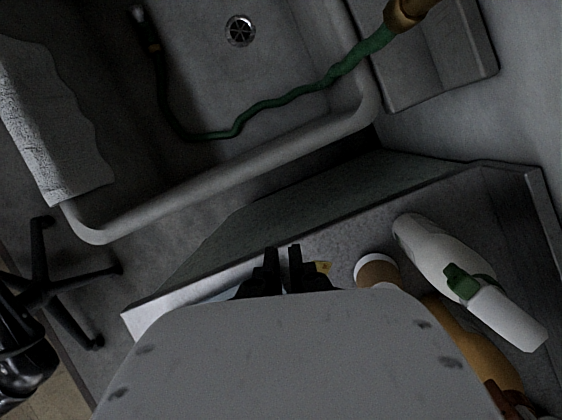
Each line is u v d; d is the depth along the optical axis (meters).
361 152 1.395
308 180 1.278
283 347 0.096
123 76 0.866
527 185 0.402
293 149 0.540
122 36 0.849
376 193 0.649
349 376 0.083
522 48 0.349
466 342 0.414
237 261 0.575
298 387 0.081
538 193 0.400
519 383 0.385
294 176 1.431
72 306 1.614
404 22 0.314
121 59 0.859
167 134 0.884
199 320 0.120
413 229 0.447
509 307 0.270
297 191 1.130
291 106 0.849
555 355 0.521
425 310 0.116
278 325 0.109
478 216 0.518
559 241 0.408
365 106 0.521
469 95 0.493
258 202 1.301
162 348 0.106
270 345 0.098
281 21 0.817
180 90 0.862
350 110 0.570
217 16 0.825
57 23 0.738
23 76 0.583
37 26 0.675
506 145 0.453
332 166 1.389
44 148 0.567
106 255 1.555
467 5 0.380
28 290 1.447
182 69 0.853
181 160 0.893
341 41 0.513
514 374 0.392
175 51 0.847
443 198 0.517
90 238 0.592
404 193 0.529
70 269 1.581
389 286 0.442
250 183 1.450
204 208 1.484
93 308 1.607
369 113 0.523
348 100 0.620
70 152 0.618
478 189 0.511
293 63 0.831
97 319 1.616
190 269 0.720
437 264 0.378
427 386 0.080
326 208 0.711
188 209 1.490
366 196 0.661
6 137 1.492
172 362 0.098
